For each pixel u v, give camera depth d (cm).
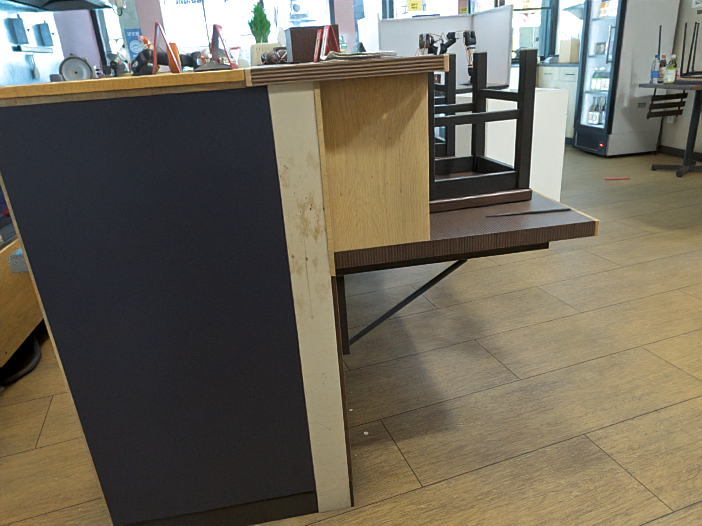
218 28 105.1
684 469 144.5
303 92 100.3
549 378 188.0
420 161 113.3
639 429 160.5
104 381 114.8
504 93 146.3
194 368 117.4
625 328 216.9
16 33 400.9
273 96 99.7
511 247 126.3
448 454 156.0
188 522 132.9
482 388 185.2
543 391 181.2
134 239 104.8
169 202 103.4
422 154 112.8
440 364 201.2
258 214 107.3
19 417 187.6
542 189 326.6
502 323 227.8
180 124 98.5
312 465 132.9
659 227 328.6
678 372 186.2
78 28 547.5
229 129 100.4
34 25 437.1
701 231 317.0
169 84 95.3
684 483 140.0
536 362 198.1
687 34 484.1
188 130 99.2
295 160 104.7
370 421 172.5
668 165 462.2
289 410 125.7
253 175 104.3
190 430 123.0
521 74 135.0
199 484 129.0
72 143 96.5
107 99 94.9
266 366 120.3
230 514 134.3
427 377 193.7
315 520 136.8
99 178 99.5
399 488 145.0
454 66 185.3
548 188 328.5
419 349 212.4
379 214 116.1
